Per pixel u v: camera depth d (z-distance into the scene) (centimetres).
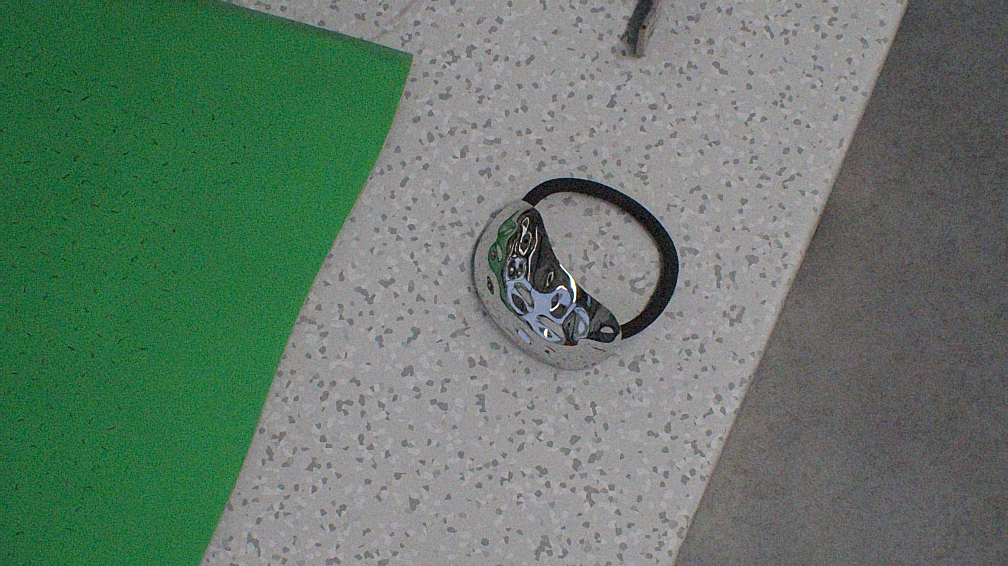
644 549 89.5
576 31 96.5
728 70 96.2
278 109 94.4
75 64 94.8
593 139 95.0
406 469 90.2
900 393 185.8
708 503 182.4
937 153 192.8
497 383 91.5
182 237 92.6
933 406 185.6
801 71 96.3
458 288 92.7
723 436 91.2
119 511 88.8
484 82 95.7
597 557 89.3
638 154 94.8
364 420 90.8
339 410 90.9
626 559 89.3
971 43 196.2
